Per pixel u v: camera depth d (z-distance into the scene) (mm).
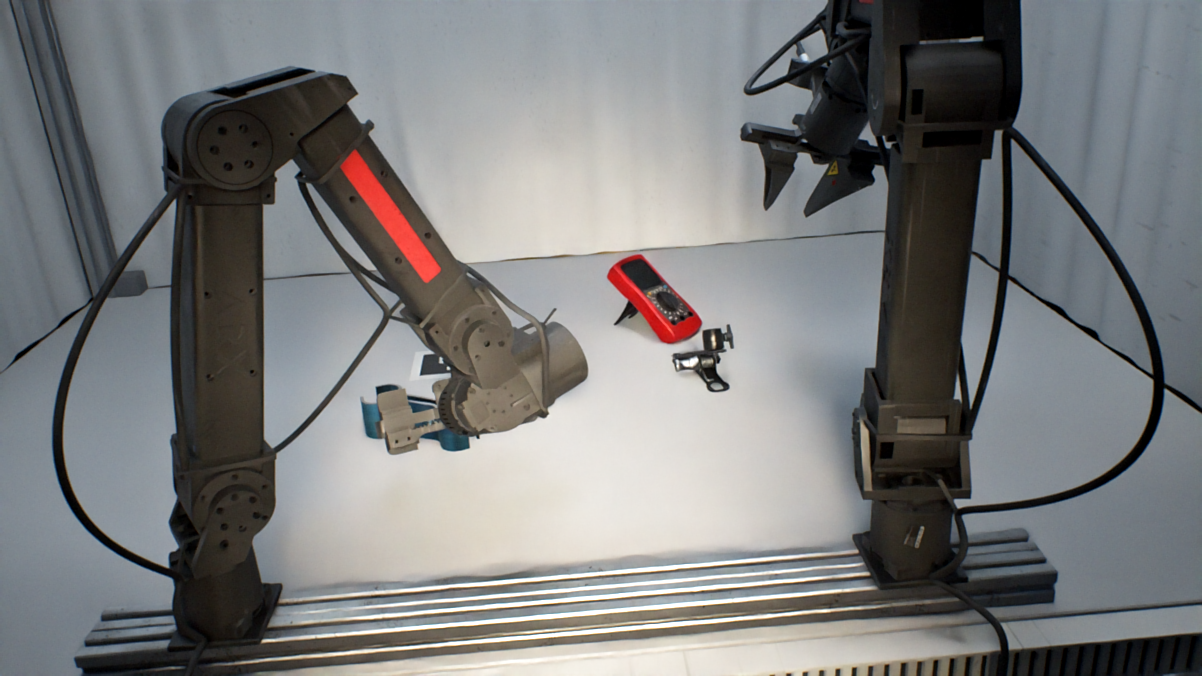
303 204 1631
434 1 1514
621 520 895
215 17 1505
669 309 1292
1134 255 1124
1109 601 746
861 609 740
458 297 759
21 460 1086
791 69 984
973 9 621
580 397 1146
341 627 730
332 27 1522
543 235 1667
